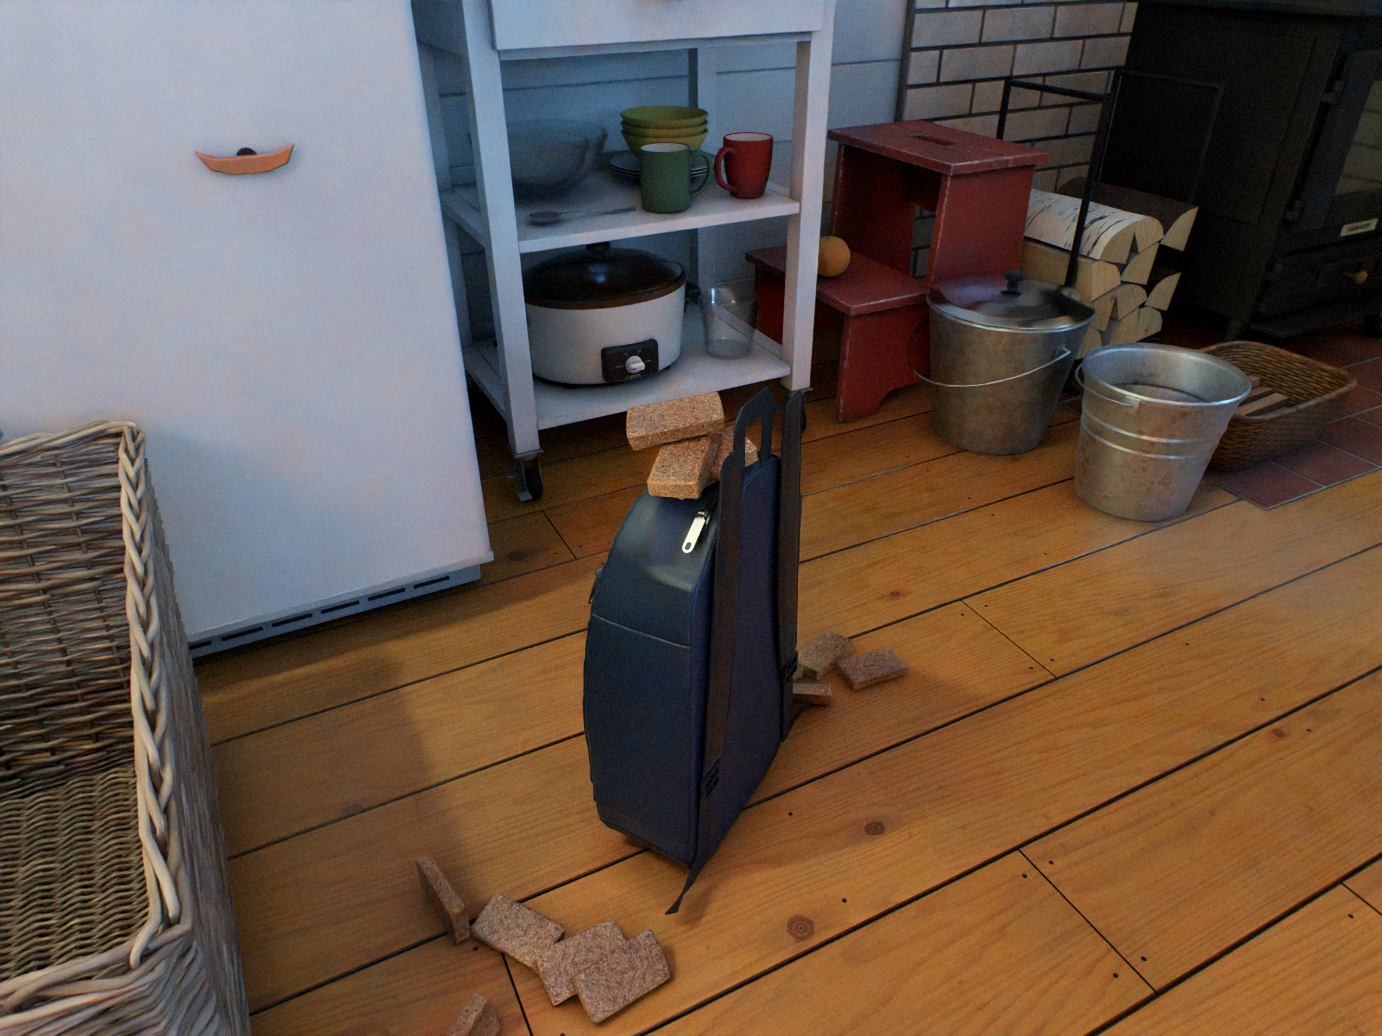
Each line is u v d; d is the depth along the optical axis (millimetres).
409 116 944
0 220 834
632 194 1579
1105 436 1446
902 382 1809
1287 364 1747
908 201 1997
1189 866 941
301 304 983
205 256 921
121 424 903
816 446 1709
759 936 879
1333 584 1339
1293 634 1246
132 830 954
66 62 803
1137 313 1857
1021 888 921
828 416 1814
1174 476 1428
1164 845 963
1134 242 1763
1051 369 1568
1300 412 1562
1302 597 1314
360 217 968
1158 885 923
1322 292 1881
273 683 1181
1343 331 2152
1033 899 911
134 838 946
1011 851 963
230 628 1121
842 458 1669
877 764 1059
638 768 861
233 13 839
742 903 909
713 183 1642
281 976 850
